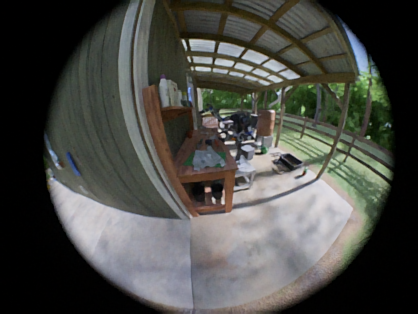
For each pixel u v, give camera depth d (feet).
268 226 2.538
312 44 1.237
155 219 2.806
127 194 2.044
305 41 1.289
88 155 1.121
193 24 1.769
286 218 2.617
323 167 3.572
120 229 1.690
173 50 2.255
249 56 4.297
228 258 1.643
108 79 0.695
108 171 1.532
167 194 2.117
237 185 4.921
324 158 5.925
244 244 2.066
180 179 2.097
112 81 0.756
